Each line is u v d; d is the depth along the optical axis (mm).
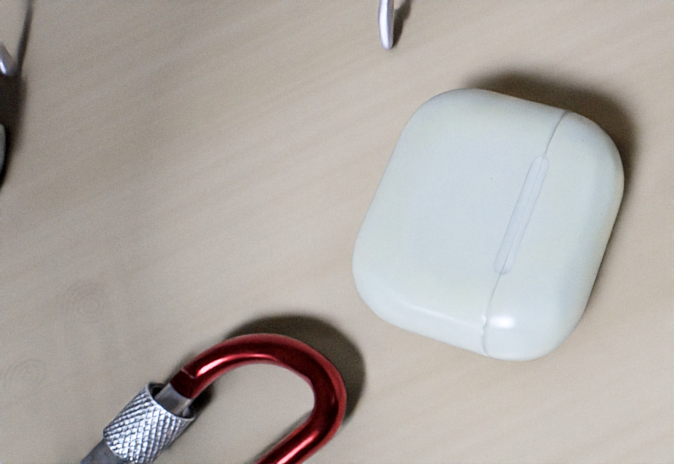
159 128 164
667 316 139
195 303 149
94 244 156
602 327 140
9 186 163
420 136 132
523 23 163
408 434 137
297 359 134
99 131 165
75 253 156
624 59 157
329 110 161
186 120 164
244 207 155
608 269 143
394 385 140
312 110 161
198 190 158
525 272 122
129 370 146
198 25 172
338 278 148
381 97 160
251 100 164
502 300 121
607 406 135
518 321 121
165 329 148
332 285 148
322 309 146
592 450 133
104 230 157
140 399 133
